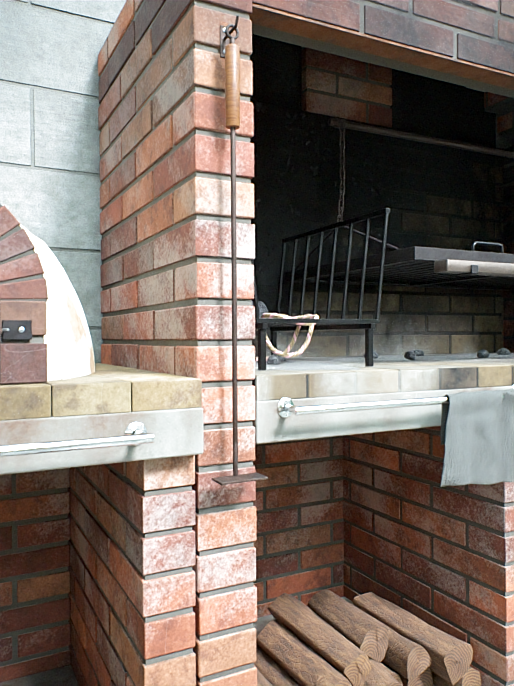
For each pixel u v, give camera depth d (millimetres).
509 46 1426
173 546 1055
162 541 1046
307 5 1176
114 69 1563
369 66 2111
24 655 1597
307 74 1994
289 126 1951
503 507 1467
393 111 2196
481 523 1524
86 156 1724
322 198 2010
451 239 2274
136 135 1394
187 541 1067
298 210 1968
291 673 1426
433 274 1808
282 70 1985
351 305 2071
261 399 1135
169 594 1052
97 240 1739
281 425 1153
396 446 1811
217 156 1089
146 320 1340
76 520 1599
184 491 1070
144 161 1338
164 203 1225
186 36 1100
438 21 1332
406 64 1381
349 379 1223
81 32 1717
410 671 1439
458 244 2291
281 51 1983
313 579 2004
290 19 1172
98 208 1740
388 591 1853
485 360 1697
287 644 1505
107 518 1268
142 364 1381
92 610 1408
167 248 1205
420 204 2207
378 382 1261
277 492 1940
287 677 1444
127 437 915
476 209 2332
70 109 1704
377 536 1903
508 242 2381
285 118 1944
